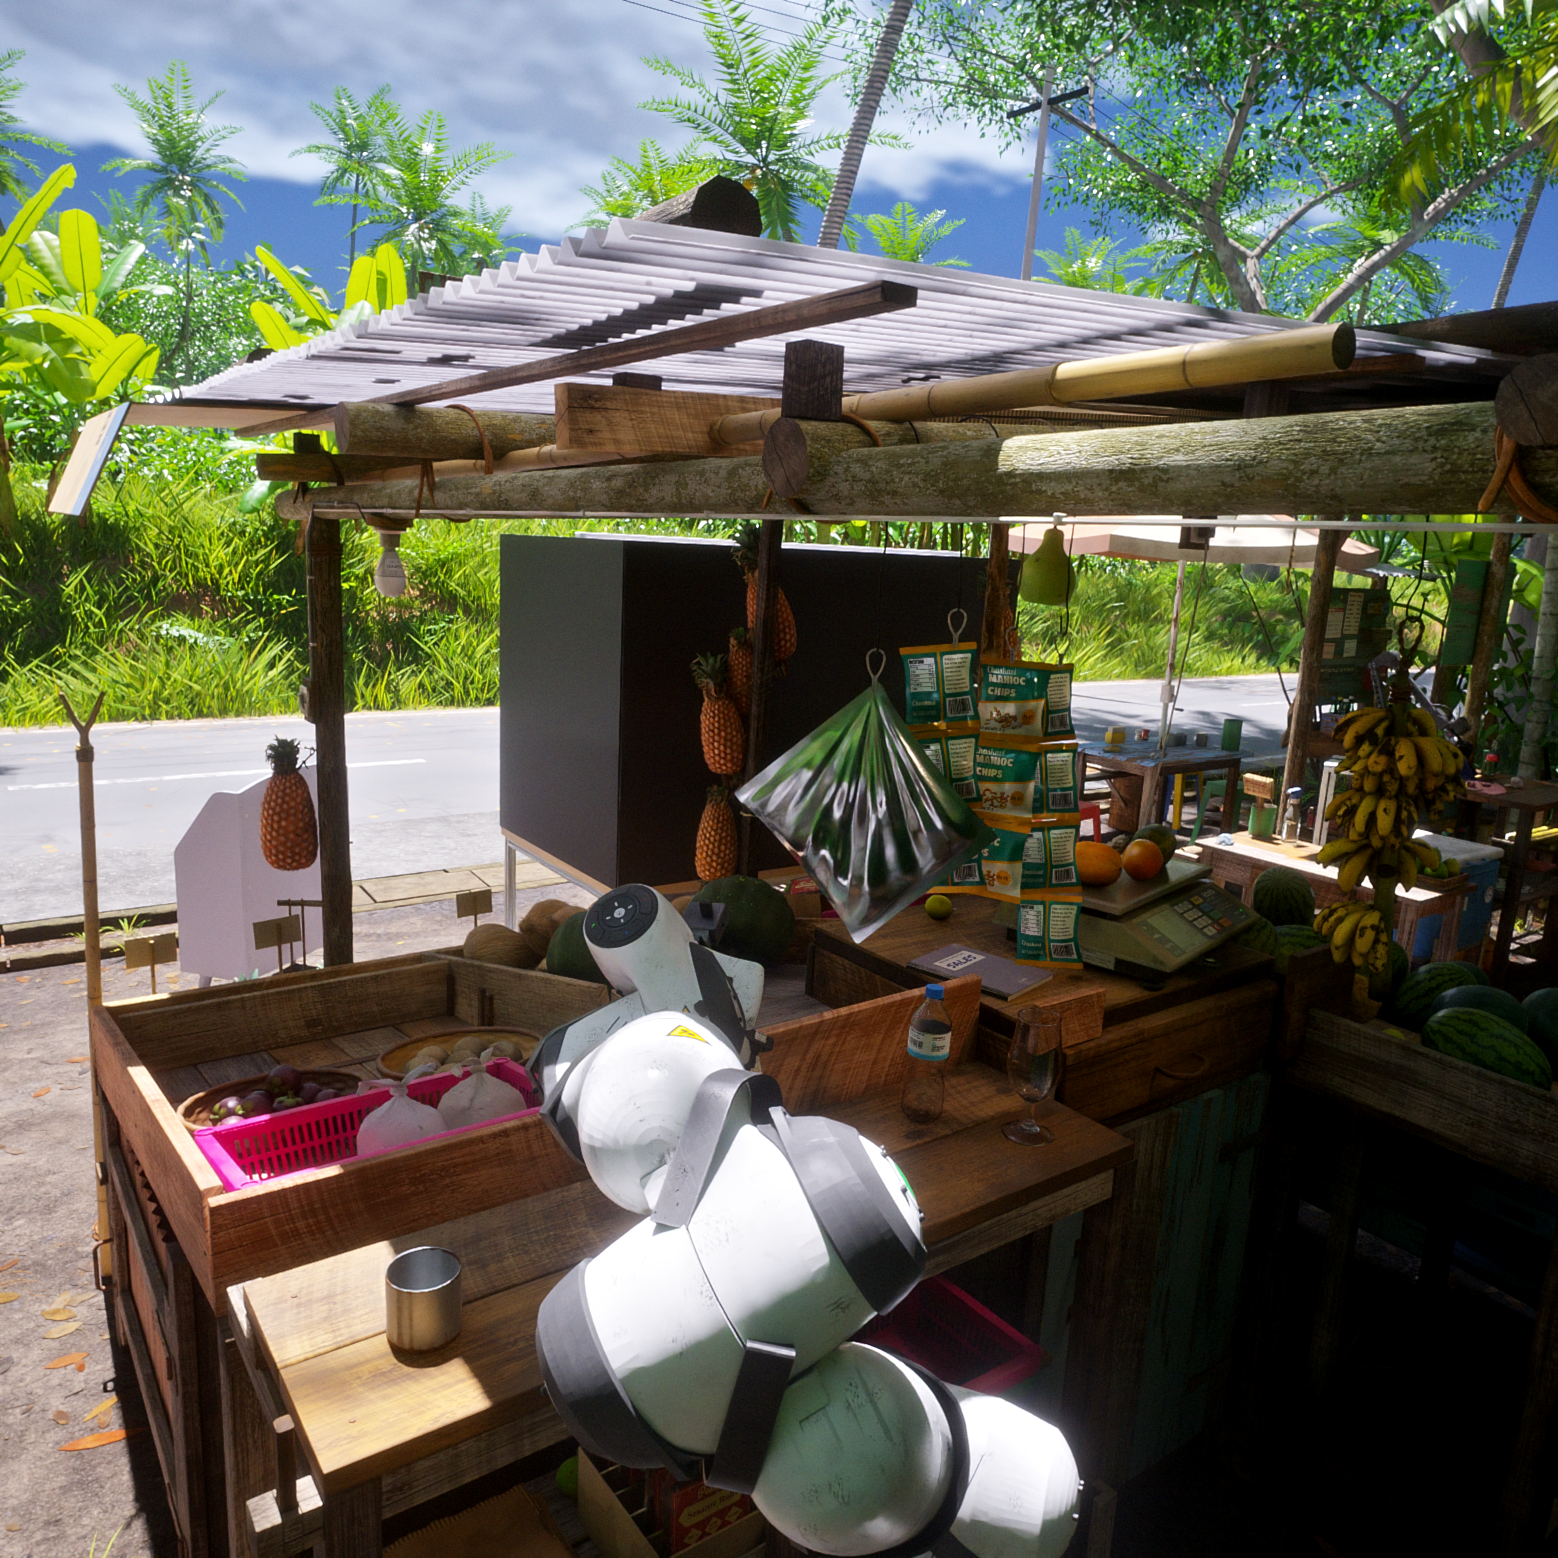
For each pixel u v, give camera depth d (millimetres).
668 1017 766
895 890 1306
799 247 874
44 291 18107
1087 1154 1646
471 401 2126
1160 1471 2385
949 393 1112
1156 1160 2065
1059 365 1011
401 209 41625
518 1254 1353
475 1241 1373
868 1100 1775
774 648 3393
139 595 12014
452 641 13372
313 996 2535
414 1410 1106
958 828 1289
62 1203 3129
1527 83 7552
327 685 2663
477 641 13620
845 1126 648
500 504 1755
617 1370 585
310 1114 1830
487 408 2262
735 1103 686
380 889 5751
